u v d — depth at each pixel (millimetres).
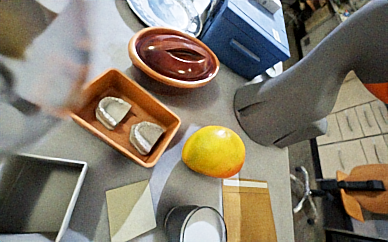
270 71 749
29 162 248
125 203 287
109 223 267
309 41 3463
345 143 2033
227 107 524
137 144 317
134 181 313
